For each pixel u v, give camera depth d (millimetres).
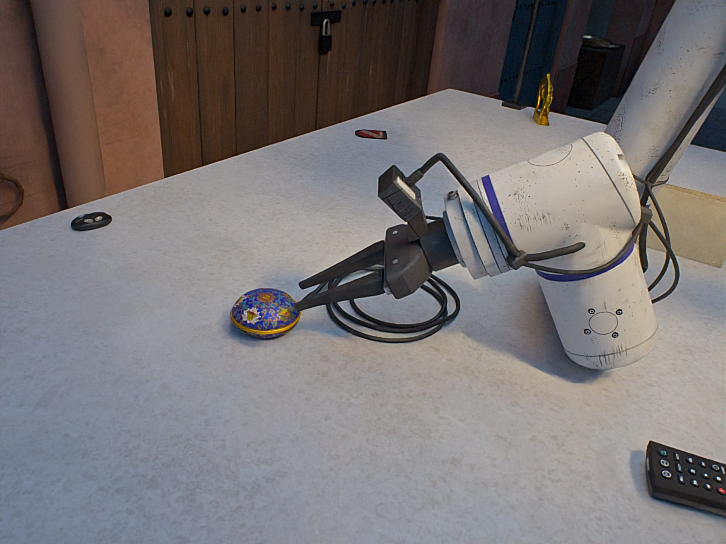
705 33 561
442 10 2437
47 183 1217
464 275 823
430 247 589
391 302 746
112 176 1343
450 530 465
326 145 1260
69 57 1066
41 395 552
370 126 1413
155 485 477
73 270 743
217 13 1546
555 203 533
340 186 1067
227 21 1584
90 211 890
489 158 1284
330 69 2041
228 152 1761
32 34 1090
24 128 1138
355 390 597
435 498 491
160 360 610
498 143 1387
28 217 1207
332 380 607
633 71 6634
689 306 805
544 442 558
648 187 630
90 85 1129
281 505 471
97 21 1187
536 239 547
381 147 1282
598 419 592
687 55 575
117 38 1236
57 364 590
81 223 832
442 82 2621
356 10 2050
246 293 671
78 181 1180
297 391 588
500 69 3165
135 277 742
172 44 1462
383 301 746
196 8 1485
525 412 591
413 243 604
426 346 672
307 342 659
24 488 463
